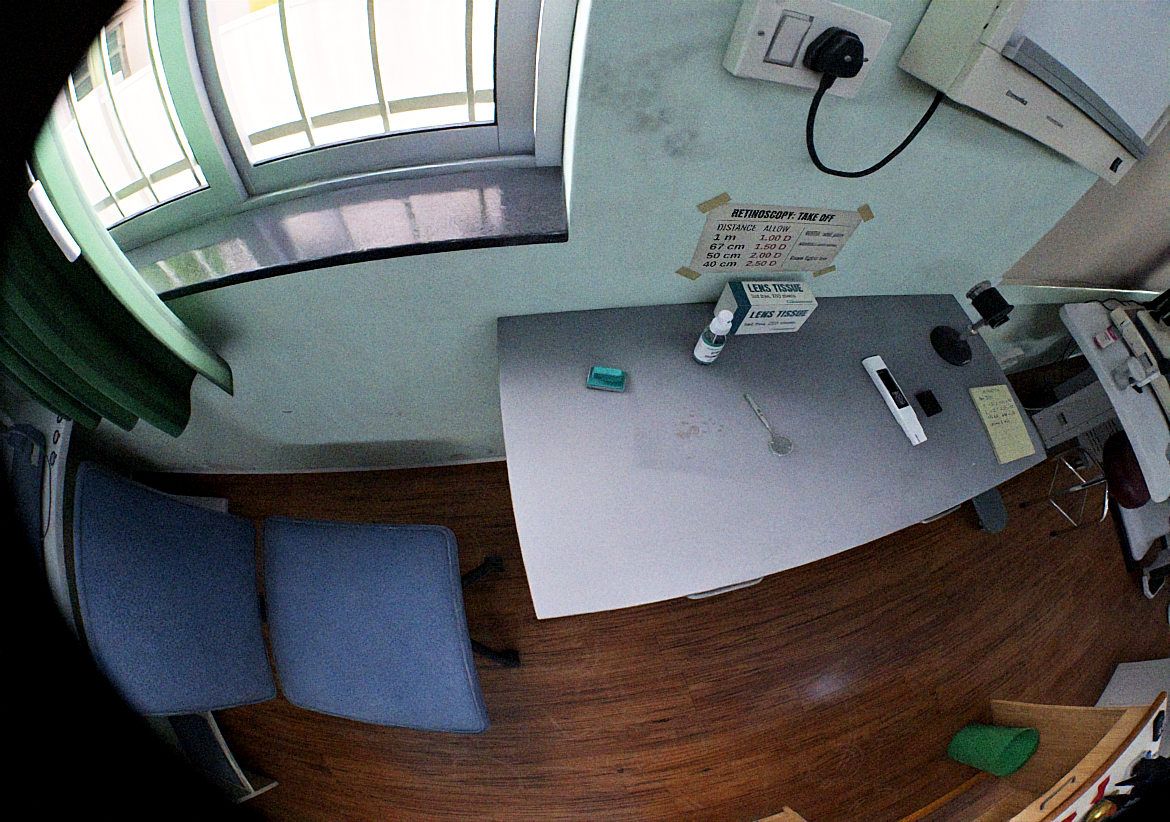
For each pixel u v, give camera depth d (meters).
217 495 0.792
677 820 0.533
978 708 0.822
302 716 0.468
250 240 0.306
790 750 0.741
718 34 0.244
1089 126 0.261
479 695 0.465
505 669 0.796
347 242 0.330
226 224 0.311
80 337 0.115
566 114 0.379
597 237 0.431
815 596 1.073
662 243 0.463
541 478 0.410
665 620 0.971
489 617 0.878
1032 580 1.168
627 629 0.938
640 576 0.370
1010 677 0.900
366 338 0.475
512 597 0.928
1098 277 1.036
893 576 1.139
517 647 0.844
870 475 0.481
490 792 0.505
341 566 0.519
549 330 0.515
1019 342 1.225
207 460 0.684
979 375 0.624
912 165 0.410
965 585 1.139
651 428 0.467
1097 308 0.882
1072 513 1.386
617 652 0.892
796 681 0.897
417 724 0.385
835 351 0.585
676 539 0.400
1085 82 0.214
